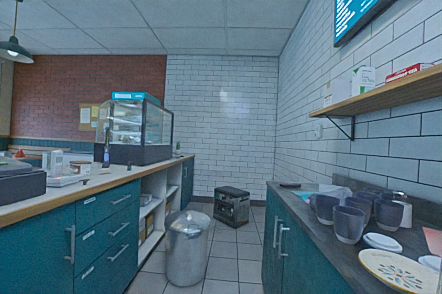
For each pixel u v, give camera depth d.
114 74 3.519
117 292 1.120
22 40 3.094
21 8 2.286
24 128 3.652
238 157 3.343
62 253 0.726
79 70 3.571
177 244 1.353
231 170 3.351
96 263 0.927
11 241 0.545
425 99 0.705
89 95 3.549
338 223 0.509
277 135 3.171
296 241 0.723
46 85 3.617
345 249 0.471
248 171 3.330
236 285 1.408
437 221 0.635
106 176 1.121
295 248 0.728
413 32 0.775
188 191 3.029
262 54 3.260
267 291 1.146
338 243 0.501
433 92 0.618
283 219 0.914
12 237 0.548
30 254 0.602
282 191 1.069
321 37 1.658
